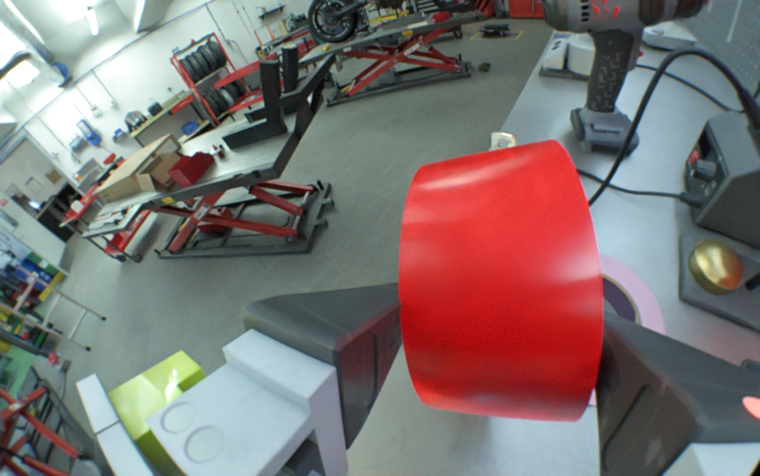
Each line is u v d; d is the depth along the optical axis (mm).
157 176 1215
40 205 4270
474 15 2130
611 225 205
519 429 138
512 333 55
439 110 2346
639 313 133
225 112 4803
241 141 1276
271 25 5182
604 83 219
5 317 2358
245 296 1580
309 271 1556
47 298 2874
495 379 58
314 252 1646
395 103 2723
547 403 54
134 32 3287
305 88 1054
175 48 3737
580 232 50
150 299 1879
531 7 3735
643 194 200
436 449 147
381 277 1377
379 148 2204
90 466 490
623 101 311
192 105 4568
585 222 50
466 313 61
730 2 208
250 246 1811
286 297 63
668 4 122
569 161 61
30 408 1404
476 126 2003
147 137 4164
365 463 153
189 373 54
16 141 2389
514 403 59
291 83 1240
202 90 4664
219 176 1159
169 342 1507
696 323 122
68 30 2459
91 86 3098
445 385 67
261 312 52
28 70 2211
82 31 2636
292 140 1186
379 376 62
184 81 4222
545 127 327
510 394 58
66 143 3067
